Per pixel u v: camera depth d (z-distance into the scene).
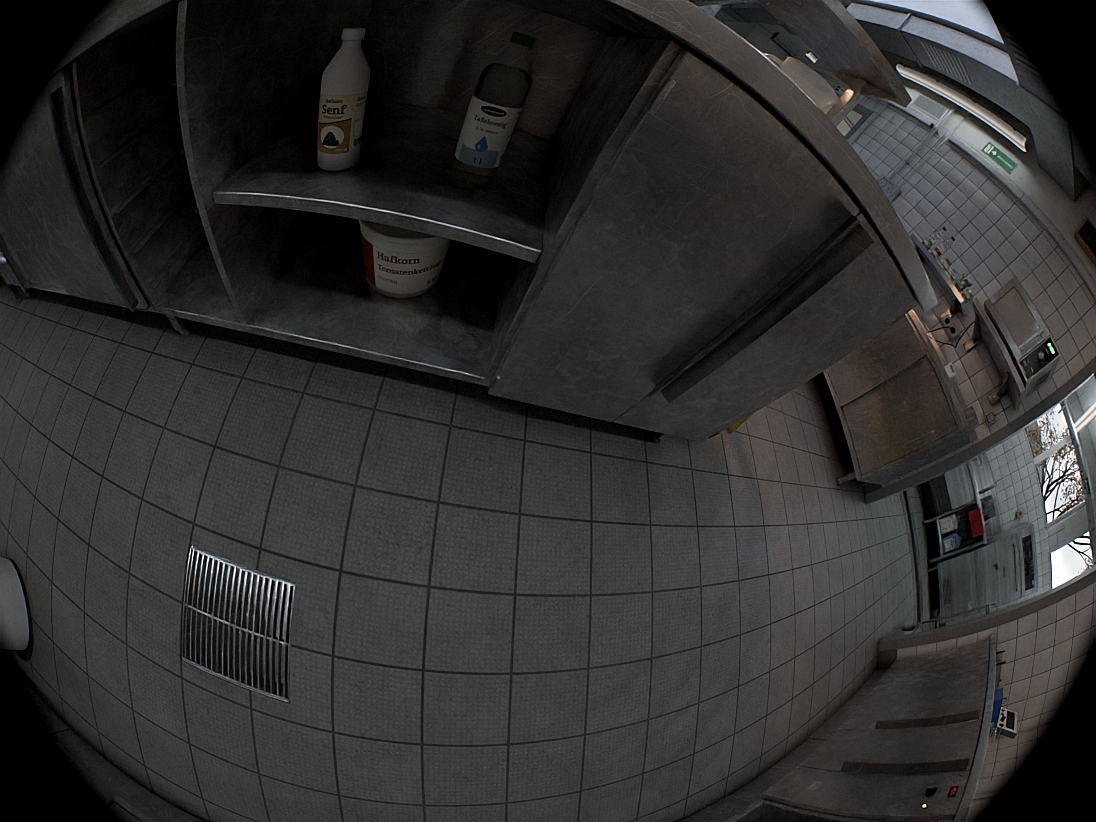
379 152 0.465
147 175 0.258
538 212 0.524
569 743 0.566
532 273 0.509
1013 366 0.538
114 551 0.308
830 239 0.317
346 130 0.349
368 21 0.378
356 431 0.748
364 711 0.462
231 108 0.230
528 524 0.812
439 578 0.676
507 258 0.934
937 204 1.049
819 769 0.429
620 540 0.882
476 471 0.824
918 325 1.062
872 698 0.699
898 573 1.571
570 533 0.841
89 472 0.323
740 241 0.372
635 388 0.709
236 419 0.622
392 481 0.733
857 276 0.370
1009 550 0.956
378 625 0.575
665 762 0.585
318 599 0.547
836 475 1.560
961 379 1.046
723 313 0.494
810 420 1.660
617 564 0.846
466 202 0.468
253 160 0.352
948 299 1.120
